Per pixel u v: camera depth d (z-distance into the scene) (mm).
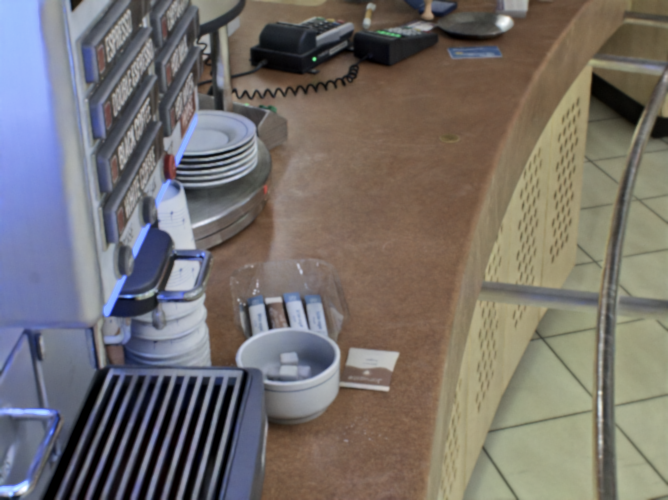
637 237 3250
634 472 2356
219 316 1249
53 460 877
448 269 1329
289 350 1134
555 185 2553
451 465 1945
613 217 1679
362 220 1443
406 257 1356
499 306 2227
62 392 890
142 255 823
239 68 1952
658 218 3350
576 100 2580
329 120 1737
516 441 2454
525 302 1558
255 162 1437
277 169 1585
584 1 2249
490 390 2264
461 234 1404
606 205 3432
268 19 2192
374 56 1946
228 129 1451
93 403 1036
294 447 1047
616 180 3583
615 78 4002
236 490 865
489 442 2453
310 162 1603
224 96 1517
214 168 1390
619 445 2434
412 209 1467
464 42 2046
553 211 2582
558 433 2475
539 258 2539
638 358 2719
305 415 1064
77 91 573
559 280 2768
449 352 1213
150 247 834
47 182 584
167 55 742
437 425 1104
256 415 947
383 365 1153
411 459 1028
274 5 2272
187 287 1038
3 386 764
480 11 2206
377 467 1020
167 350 1054
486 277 2057
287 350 1134
